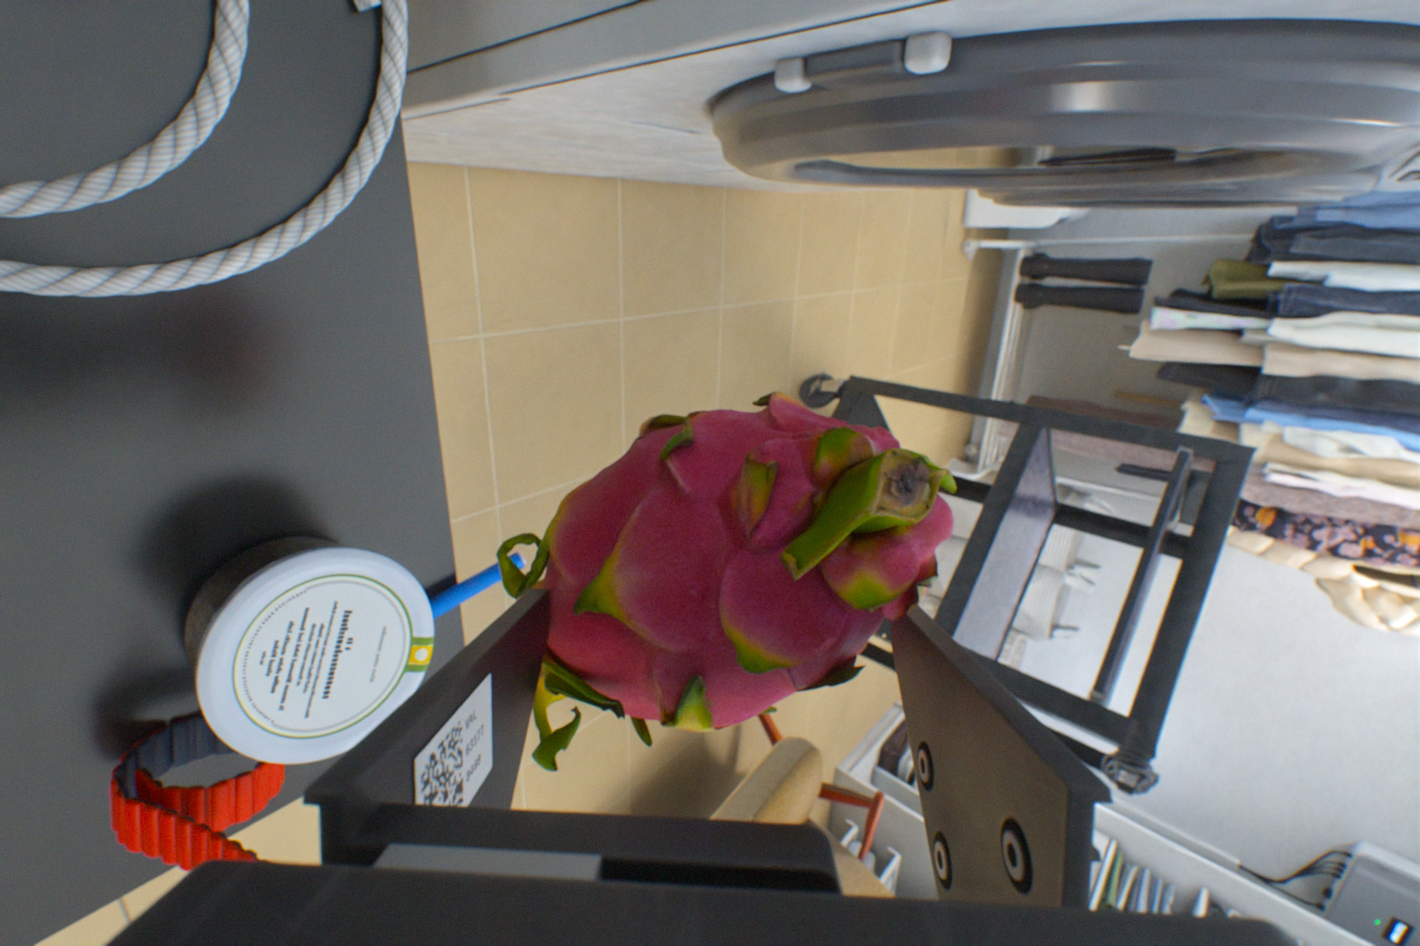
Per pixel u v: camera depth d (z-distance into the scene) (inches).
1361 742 99.90
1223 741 112.55
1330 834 105.39
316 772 13.29
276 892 2.19
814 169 23.87
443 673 3.87
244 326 10.43
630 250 52.48
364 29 10.62
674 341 59.01
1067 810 2.76
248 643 9.22
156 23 8.81
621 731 68.00
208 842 9.12
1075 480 108.10
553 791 62.32
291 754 9.69
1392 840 100.22
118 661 10.31
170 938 1.99
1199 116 11.60
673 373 60.00
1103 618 121.03
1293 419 79.69
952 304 105.44
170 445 10.10
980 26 11.01
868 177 25.84
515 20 16.39
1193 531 50.12
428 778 3.38
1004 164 25.13
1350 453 76.85
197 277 9.52
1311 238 75.81
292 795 13.03
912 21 10.81
